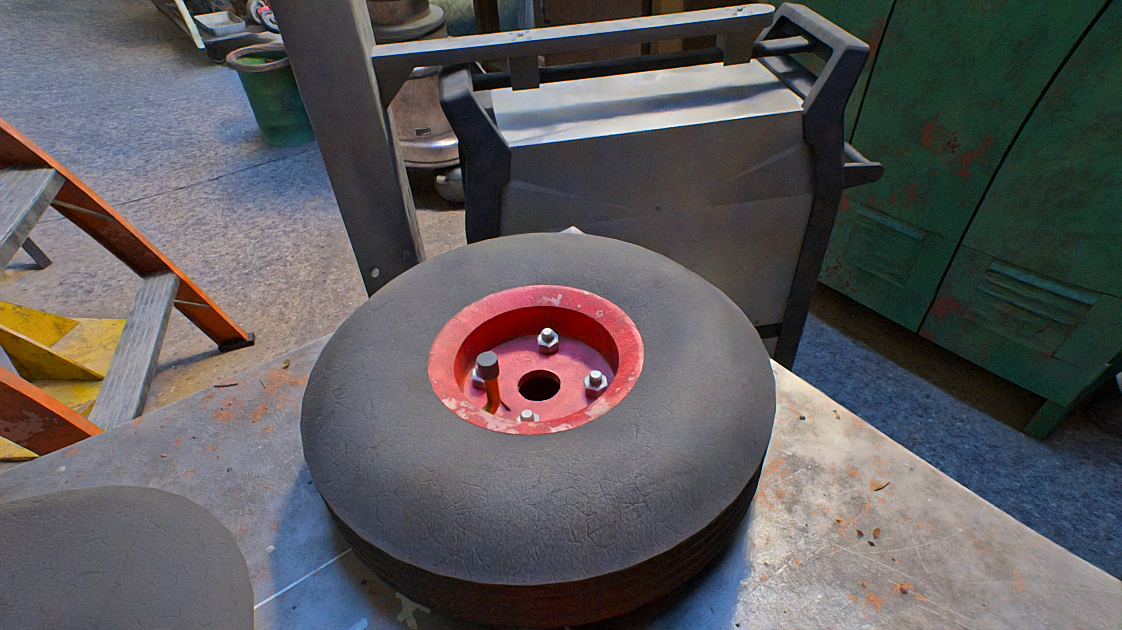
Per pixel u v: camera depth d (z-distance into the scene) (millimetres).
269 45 2781
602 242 414
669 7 1719
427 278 392
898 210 1464
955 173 1333
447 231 2263
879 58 1358
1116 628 301
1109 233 1199
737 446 293
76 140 2943
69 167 2748
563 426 306
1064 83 1160
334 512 290
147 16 4335
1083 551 1283
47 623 306
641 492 271
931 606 304
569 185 996
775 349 1303
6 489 387
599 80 1130
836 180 1046
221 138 2944
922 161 1375
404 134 2216
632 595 283
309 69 847
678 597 312
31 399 1083
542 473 278
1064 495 1368
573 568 261
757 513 344
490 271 398
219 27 3531
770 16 990
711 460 283
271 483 376
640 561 264
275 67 2613
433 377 336
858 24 1365
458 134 931
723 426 295
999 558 321
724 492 283
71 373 1745
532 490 272
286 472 381
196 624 297
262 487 374
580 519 263
